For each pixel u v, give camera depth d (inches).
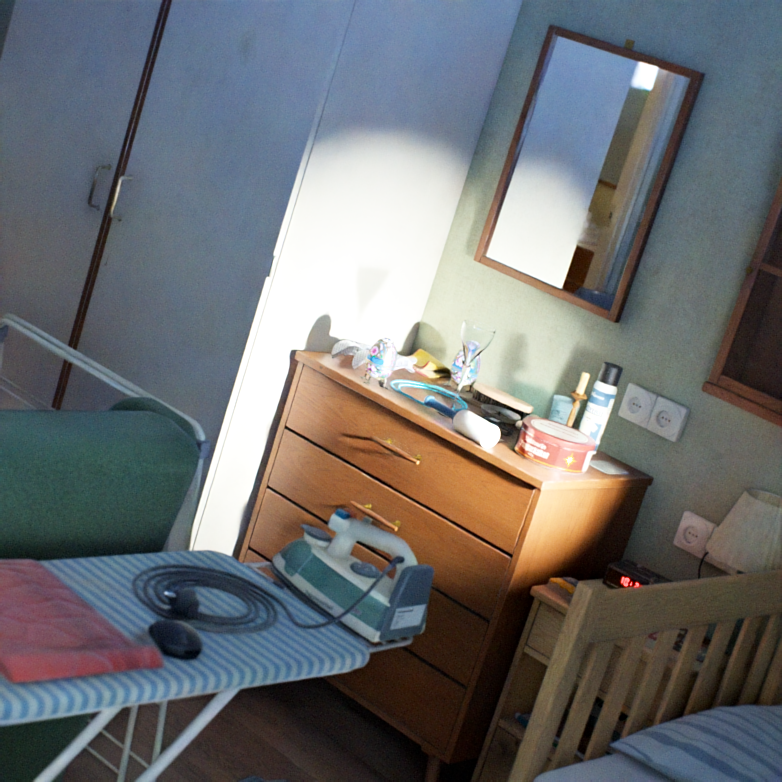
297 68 161.29
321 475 166.59
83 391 179.92
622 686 131.89
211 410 167.62
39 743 113.89
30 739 113.04
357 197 167.77
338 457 165.87
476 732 157.30
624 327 165.58
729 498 157.93
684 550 160.82
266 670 92.82
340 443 165.11
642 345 164.25
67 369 181.57
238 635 95.80
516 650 153.77
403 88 166.61
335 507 165.33
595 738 132.11
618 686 131.43
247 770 157.24
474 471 154.73
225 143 167.22
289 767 160.26
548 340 171.22
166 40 172.96
